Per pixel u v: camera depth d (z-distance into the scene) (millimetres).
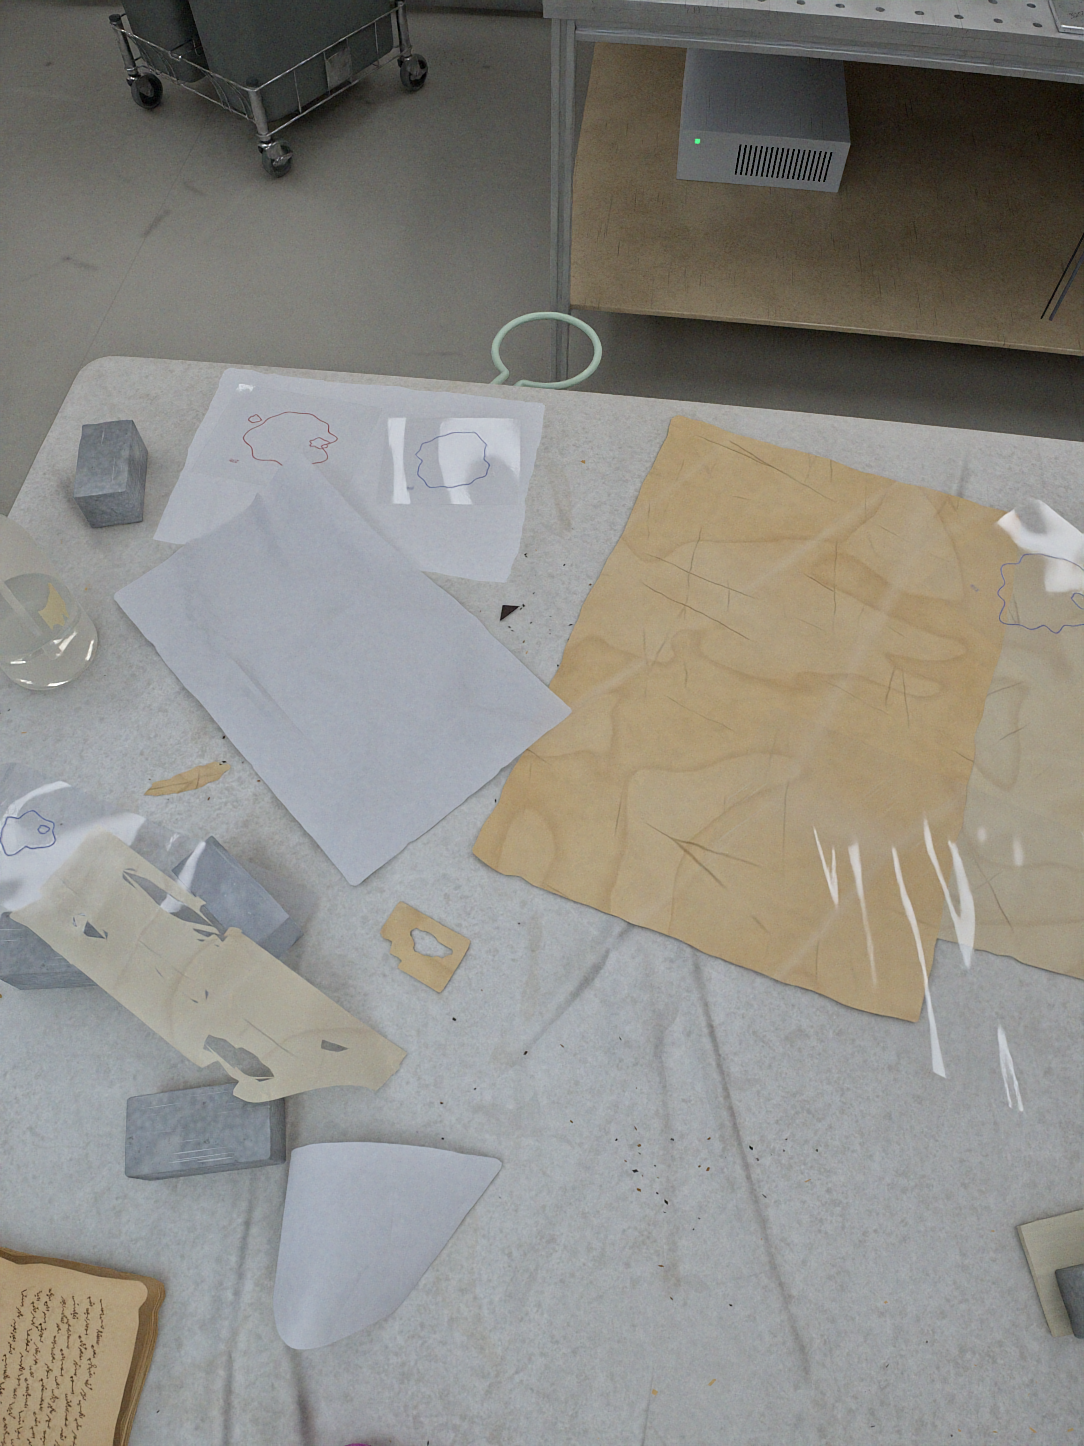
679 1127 606
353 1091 616
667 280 1751
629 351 1987
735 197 1867
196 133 2360
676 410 889
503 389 901
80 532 825
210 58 2127
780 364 1971
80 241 2166
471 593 794
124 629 779
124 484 797
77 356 1990
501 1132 605
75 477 801
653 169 1909
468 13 2623
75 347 2002
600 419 883
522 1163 596
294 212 2206
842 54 1273
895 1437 527
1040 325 1703
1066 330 1697
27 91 2466
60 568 808
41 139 2360
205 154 2317
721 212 1845
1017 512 835
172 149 2329
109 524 825
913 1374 542
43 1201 584
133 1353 536
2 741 732
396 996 644
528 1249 574
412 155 2307
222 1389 538
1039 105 2034
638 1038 631
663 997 642
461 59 2509
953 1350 547
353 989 646
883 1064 623
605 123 1984
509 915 670
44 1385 518
